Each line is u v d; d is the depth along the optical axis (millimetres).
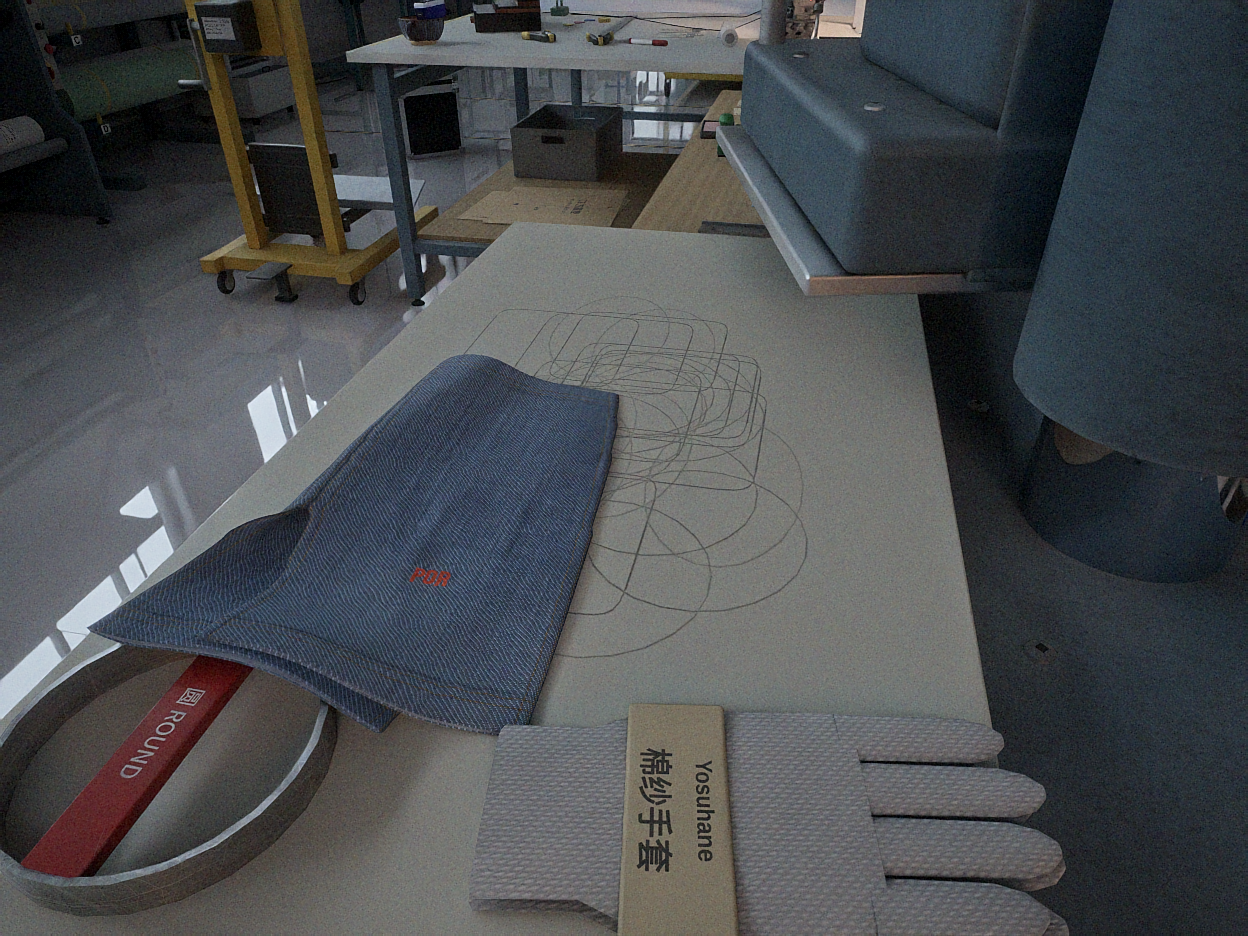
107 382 2610
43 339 2870
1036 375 461
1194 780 371
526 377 599
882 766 330
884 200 497
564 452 527
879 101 563
